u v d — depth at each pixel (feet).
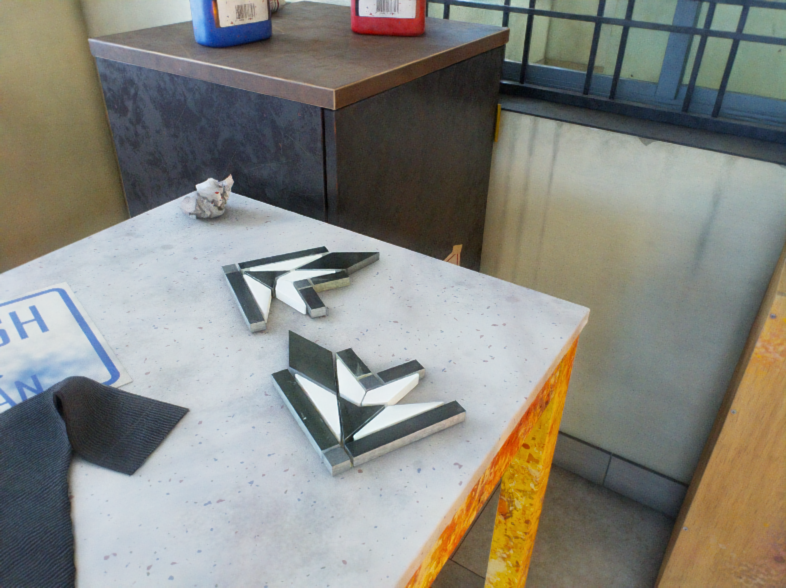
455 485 1.506
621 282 4.033
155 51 2.897
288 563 1.323
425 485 1.504
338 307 2.126
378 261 2.392
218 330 2.001
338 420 1.628
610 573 4.212
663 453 4.436
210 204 2.592
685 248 3.719
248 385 1.786
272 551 1.346
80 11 5.668
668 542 4.376
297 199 2.838
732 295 3.693
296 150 2.710
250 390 1.769
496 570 2.820
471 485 1.548
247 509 1.434
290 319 2.061
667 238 3.750
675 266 3.799
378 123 2.804
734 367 3.880
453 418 1.656
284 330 2.010
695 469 4.354
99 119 6.141
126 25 5.450
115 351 1.900
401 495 1.477
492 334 2.019
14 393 1.730
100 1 5.492
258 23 3.077
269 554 1.340
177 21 5.106
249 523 1.403
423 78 3.010
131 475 1.508
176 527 1.390
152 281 2.235
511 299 2.193
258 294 2.115
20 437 1.587
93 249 2.416
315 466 1.545
